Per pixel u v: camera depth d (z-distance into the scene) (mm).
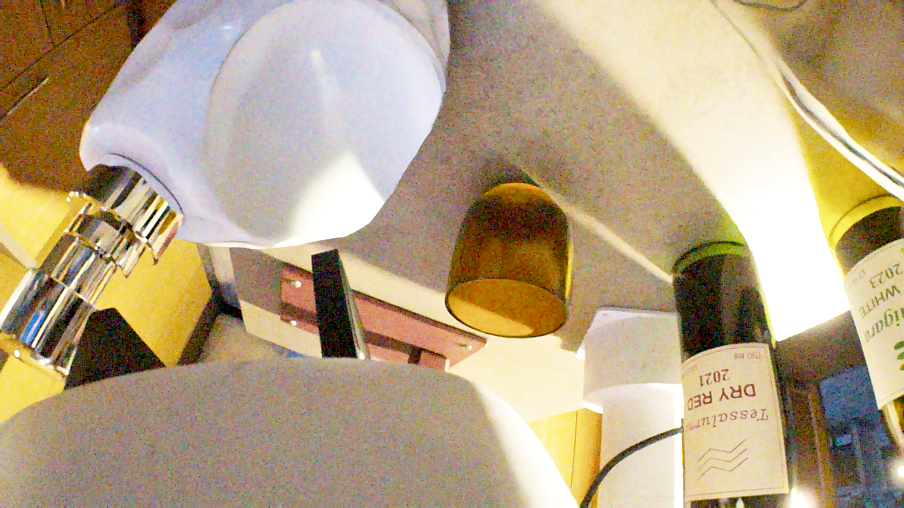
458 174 269
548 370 533
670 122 204
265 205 124
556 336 442
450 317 447
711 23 154
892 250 173
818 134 181
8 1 507
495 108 221
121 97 75
